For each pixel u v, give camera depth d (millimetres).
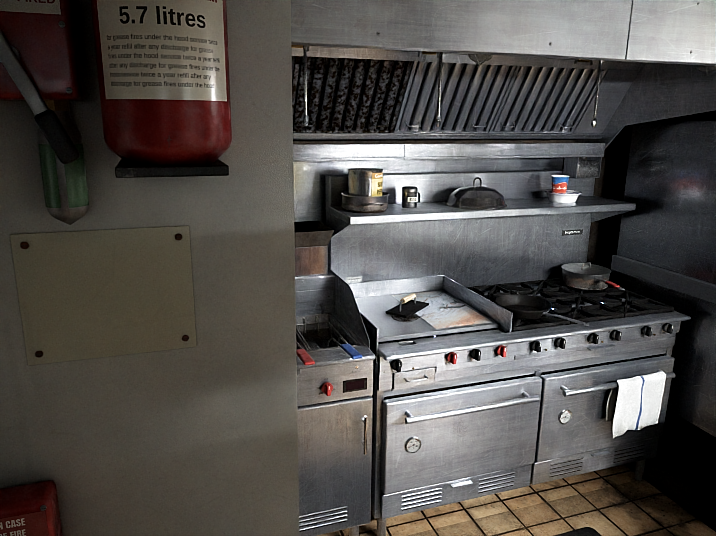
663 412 2795
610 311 2705
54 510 801
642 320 2597
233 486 925
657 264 2943
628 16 1362
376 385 2286
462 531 2579
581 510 2725
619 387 2548
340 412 2217
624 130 3322
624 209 2907
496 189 2990
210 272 831
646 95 2734
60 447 820
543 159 3194
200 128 629
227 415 892
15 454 803
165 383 848
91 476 845
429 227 2909
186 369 854
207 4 610
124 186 766
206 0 608
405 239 2881
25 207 734
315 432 2202
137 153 625
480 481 2542
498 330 2507
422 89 2524
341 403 2210
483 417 2439
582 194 3176
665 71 2625
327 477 2268
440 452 2409
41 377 790
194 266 821
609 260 3514
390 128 2622
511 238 3085
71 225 757
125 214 775
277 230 849
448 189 2900
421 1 1192
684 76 2533
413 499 2443
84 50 714
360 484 2327
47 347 781
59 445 819
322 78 2344
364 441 2231
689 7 1412
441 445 2402
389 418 2285
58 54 642
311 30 1135
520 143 2840
